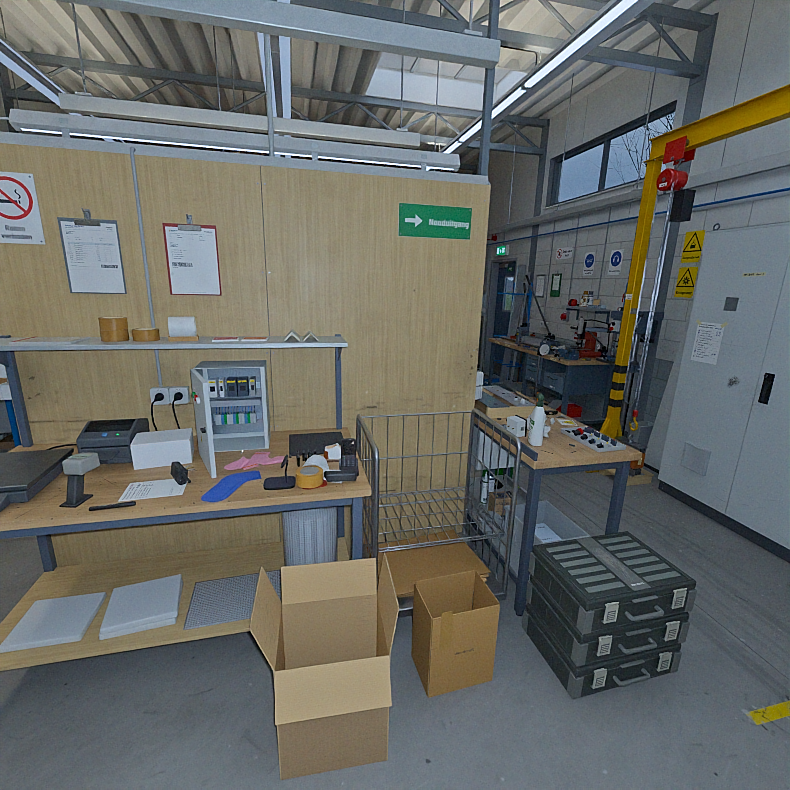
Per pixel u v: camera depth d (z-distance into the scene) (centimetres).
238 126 232.1
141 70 476.5
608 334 490.1
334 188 204.1
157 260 194.3
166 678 182.1
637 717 170.5
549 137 596.9
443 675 175.6
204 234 194.8
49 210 180.1
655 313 417.1
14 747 154.1
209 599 194.1
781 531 271.2
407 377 237.9
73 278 187.1
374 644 175.1
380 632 161.4
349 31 144.4
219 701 172.8
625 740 161.7
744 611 228.6
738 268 291.1
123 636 172.9
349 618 169.4
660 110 426.4
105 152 179.5
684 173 316.9
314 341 197.3
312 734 143.3
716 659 198.3
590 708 173.7
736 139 349.0
